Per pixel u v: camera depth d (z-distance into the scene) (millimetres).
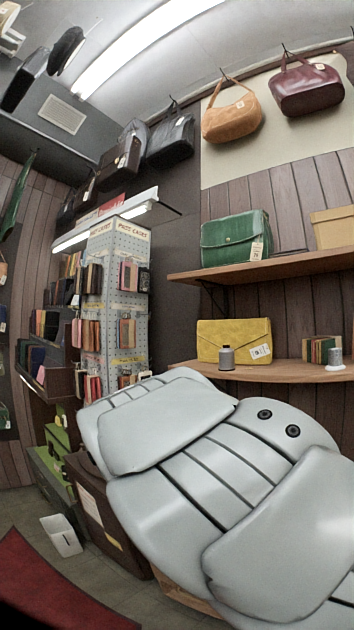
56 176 1584
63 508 540
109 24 741
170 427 98
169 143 1068
